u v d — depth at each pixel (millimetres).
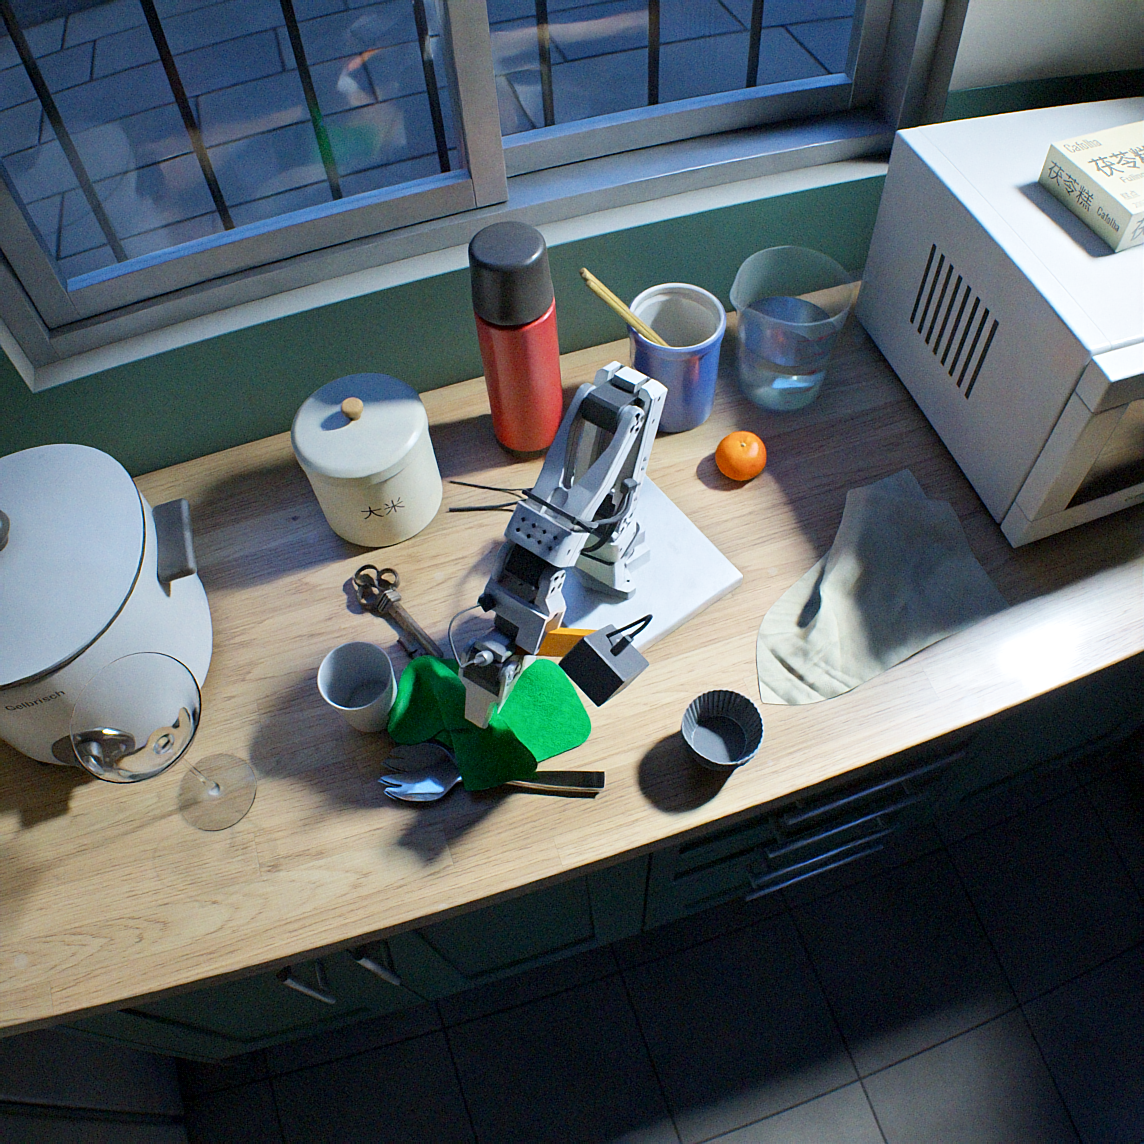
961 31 895
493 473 1020
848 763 834
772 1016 1465
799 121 1040
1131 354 730
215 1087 1422
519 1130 1385
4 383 875
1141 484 912
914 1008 1457
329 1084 1427
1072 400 771
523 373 914
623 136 993
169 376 946
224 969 753
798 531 967
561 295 1036
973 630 898
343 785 840
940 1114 1361
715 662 892
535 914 1114
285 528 992
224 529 994
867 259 1039
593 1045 1453
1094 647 882
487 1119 1395
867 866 1591
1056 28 918
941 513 944
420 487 937
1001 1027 1428
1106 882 1543
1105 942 1487
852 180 1025
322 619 932
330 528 990
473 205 960
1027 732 1215
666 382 972
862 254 1129
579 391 722
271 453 1047
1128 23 933
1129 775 1645
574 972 1518
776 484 999
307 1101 1412
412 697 865
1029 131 899
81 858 805
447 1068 1439
